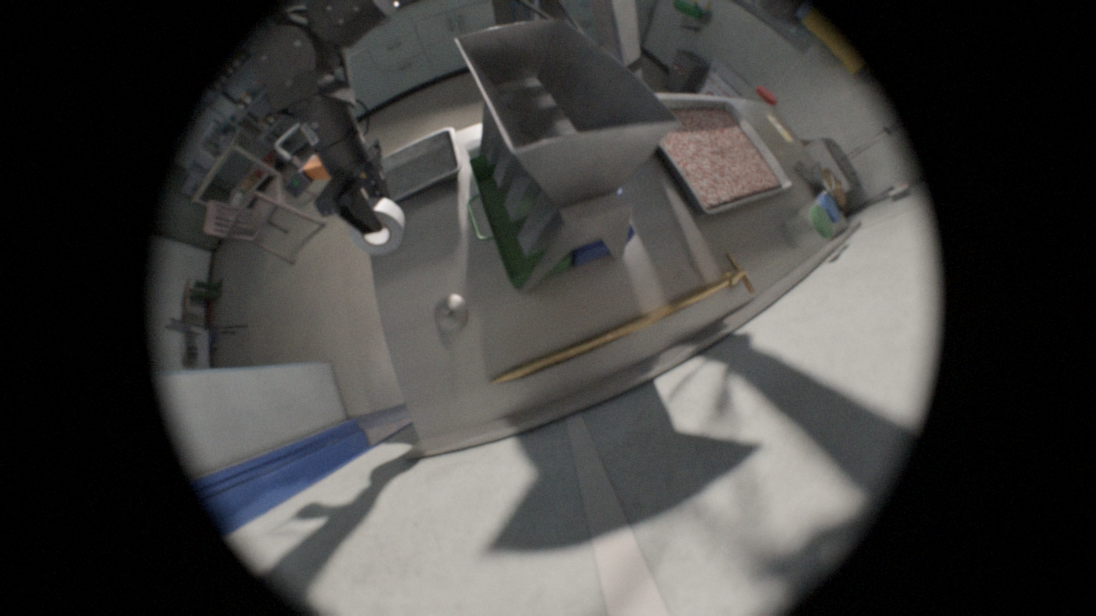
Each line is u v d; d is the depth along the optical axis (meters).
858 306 0.120
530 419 0.295
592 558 0.074
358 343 1.167
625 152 0.136
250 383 0.538
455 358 0.359
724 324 0.325
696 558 0.051
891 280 0.093
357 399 1.112
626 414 0.233
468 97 1.468
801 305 0.228
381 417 1.097
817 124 0.628
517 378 0.337
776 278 0.377
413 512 0.144
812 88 0.516
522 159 0.115
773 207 0.406
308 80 0.074
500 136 0.251
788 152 0.447
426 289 0.377
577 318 0.368
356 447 0.954
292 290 1.226
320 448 0.735
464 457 0.257
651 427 0.184
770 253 0.386
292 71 0.062
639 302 0.371
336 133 0.131
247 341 1.158
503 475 0.190
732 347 0.257
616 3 0.116
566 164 0.132
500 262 0.383
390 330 0.366
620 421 0.223
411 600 0.051
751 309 0.315
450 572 0.075
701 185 0.395
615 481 0.133
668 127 0.116
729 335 0.304
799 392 0.105
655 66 1.578
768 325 0.247
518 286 0.358
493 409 0.347
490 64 0.183
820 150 0.568
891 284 0.090
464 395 0.350
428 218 0.399
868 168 0.437
